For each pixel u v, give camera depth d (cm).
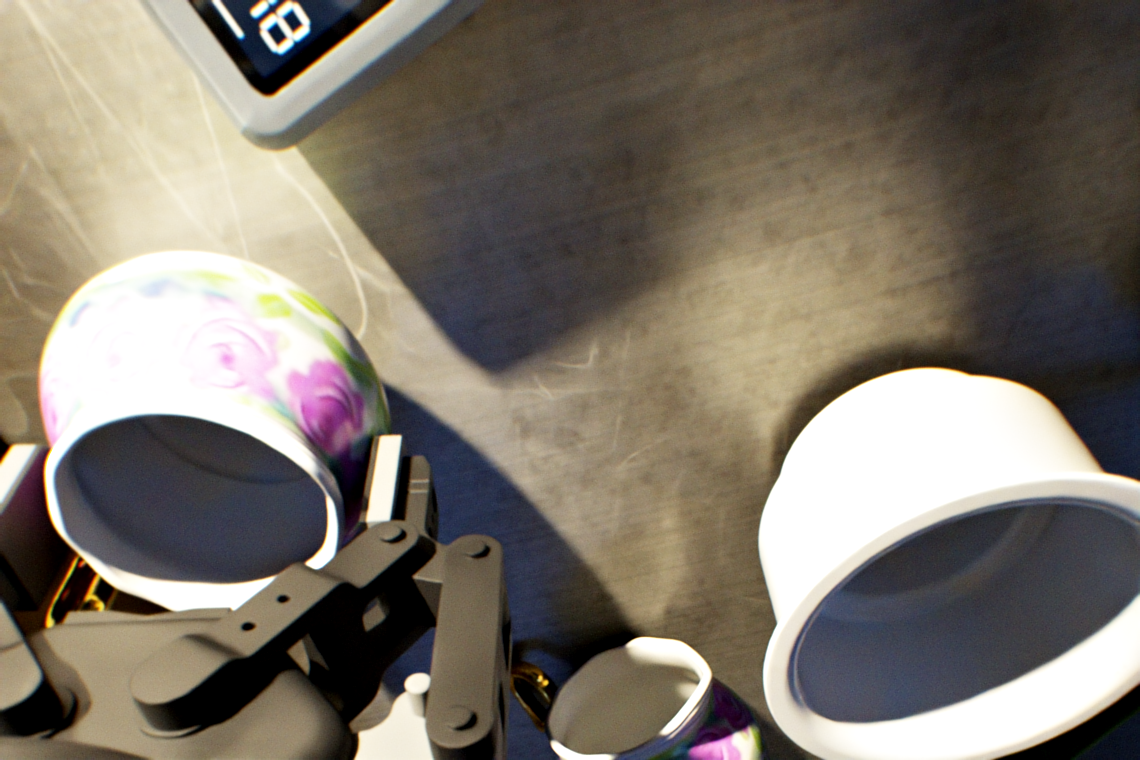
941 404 23.9
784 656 24.1
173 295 20.5
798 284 25.7
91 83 21.2
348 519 23.3
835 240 24.9
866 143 23.2
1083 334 27.6
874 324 26.8
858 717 28.2
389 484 21.6
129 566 22.9
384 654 20.5
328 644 19.3
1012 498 20.7
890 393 24.7
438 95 21.7
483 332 25.9
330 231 23.7
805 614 22.9
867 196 24.1
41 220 23.1
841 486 23.9
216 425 26.4
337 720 16.9
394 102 21.7
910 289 26.1
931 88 22.5
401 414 27.6
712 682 33.3
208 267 21.1
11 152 22.1
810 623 23.3
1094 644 26.5
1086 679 26.6
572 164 23.0
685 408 28.3
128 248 23.7
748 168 23.4
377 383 23.5
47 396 21.4
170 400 19.4
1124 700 38.6
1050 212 24.9
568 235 24.2
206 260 21.3
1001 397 24.1
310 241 23.8
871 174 23.8
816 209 24.3
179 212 23.1
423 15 18.6
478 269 24.6
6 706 15.8
